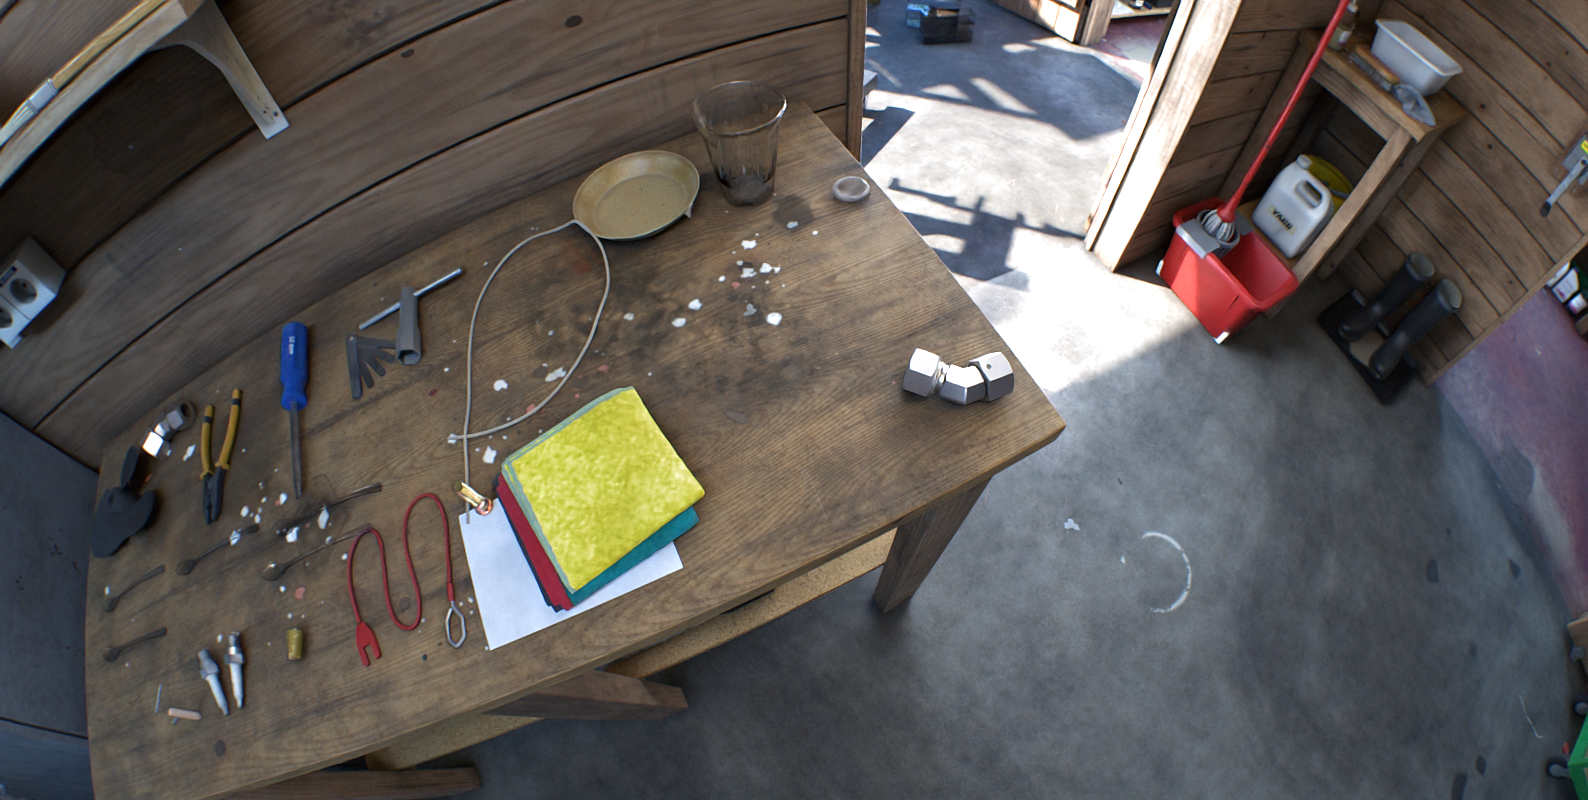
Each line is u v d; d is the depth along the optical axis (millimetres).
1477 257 1191
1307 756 1014
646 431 485
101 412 477
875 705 1165
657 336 560
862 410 518
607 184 661
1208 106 1224
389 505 473
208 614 404
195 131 371
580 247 623
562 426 484
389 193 572
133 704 338
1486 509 1273
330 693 383
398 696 388
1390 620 1151
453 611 428
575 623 427
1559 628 1014
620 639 422
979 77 2296
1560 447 1356
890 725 1143
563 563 425
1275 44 1117
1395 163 1054
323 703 377
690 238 624
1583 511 1204
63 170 279
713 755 1113
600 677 738
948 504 643
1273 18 1028
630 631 426
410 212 607
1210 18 1023
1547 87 754
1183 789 1022
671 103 682
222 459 482
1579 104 680
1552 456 1341
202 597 412
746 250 613
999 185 1938
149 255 415
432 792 877
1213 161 1475
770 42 672
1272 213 1564
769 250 612
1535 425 1416
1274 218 1565
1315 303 1698
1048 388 1539
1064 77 2326
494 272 606
